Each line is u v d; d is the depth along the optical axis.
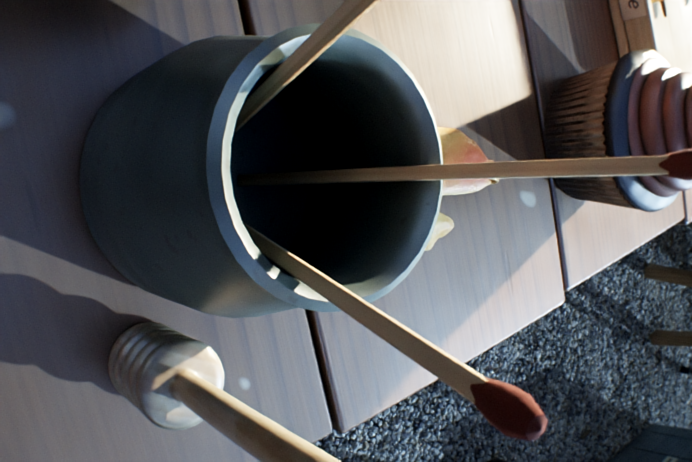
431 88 0.206
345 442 1.166
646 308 1.868
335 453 1.152
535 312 0.243
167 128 0.103
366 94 0.122
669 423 2.001
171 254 0.109
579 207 0.260
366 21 0.189
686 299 2.051
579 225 0.261
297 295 0.100
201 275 0.109
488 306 0.225
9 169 0.130
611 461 1.739
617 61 0.229
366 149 0.137
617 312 1.750
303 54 0.091
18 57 0.131
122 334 0.144
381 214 0.128
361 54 0.108
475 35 0.219
